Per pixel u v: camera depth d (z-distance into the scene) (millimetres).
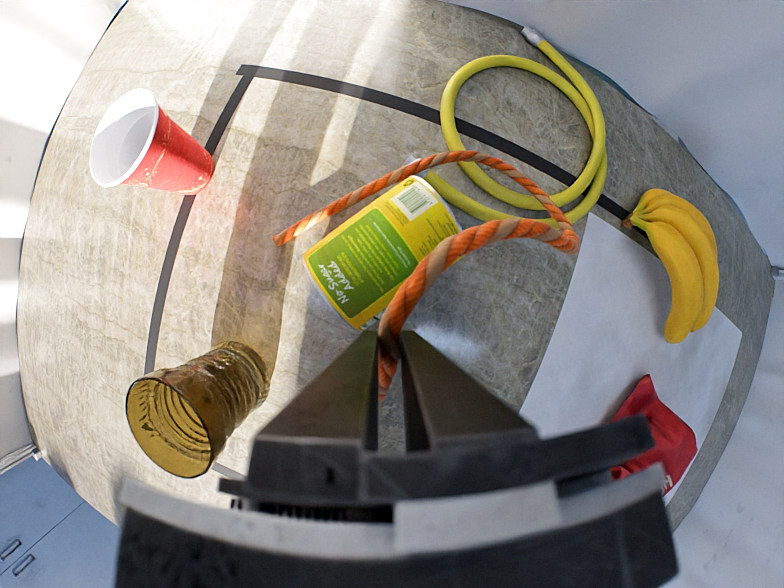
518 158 255
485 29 242
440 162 228
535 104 252
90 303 242
